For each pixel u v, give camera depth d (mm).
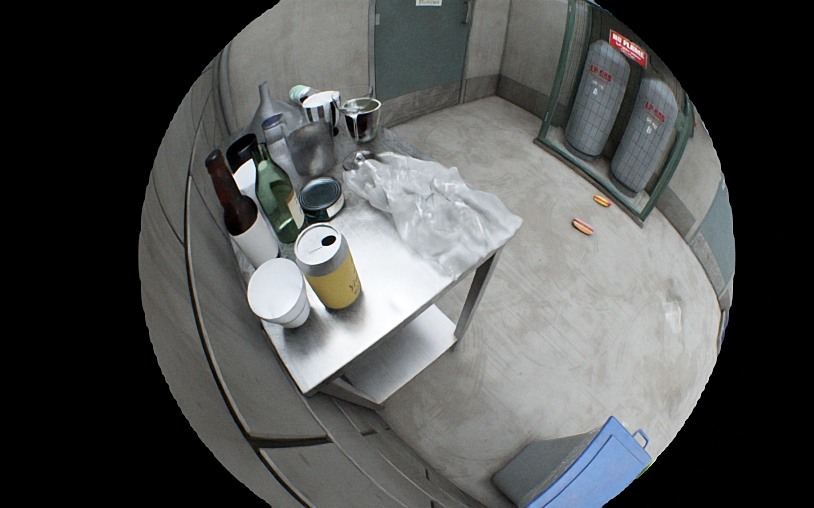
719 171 800
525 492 470
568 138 1901
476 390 1048
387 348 934
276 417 179
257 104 1094
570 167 1924
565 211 1648
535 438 919
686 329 1181
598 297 1315
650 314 1258
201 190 318
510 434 936
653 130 1197
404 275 413
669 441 638
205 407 78
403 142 600
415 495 309
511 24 1781
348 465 231
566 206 1675
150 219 86
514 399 1026
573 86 1853
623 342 1166
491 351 1146
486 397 1031
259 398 175
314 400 346
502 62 2230
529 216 1593
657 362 1078
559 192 1746
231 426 95
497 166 1834
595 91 1410
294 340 342
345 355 340
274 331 345
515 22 1730
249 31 556
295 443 184
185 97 147
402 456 576
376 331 363
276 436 150
